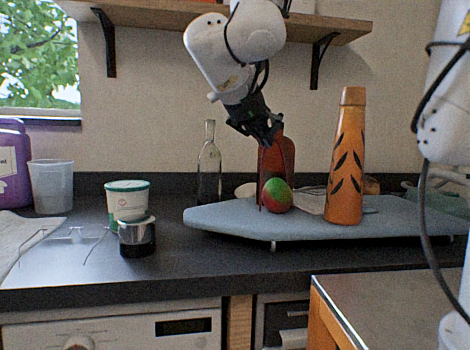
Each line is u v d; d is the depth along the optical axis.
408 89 1.241
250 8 0.432
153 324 0.579
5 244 0.629
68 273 0.527
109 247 0.638
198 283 0.534
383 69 1.206
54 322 0.546
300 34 1.020
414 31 1.204
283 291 0.569
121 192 0.689
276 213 0.741
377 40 1.181
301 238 0.624
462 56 0.291
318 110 1.182
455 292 0.508
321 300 0.510
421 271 0.578
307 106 1.171
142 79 1.043
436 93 0.323
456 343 0.371
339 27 0.942
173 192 1.106
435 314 0.445
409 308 0.458
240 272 0.553
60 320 0.551
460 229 0.690
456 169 1.053
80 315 0.552
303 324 0.644
